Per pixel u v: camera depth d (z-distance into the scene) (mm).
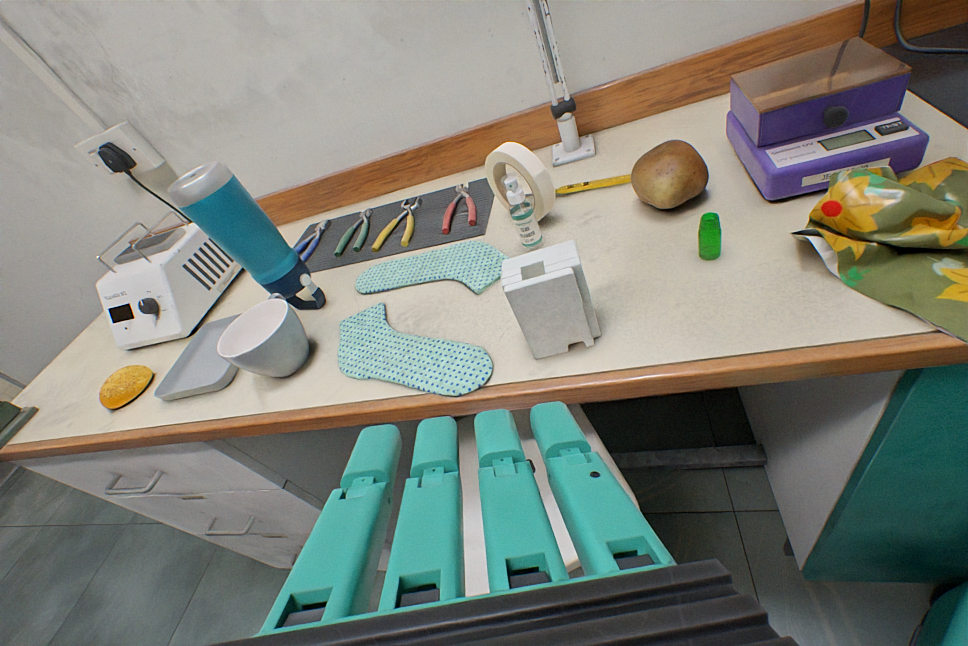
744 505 1055
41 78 776
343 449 912
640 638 50
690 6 621
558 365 427
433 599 76
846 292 374
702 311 412
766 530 1006
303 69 735
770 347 363
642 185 504
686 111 688
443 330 524
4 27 722
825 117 437
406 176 844
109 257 1123
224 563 1457
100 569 1630
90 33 726
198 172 522
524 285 372
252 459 709
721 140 598
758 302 397
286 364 542
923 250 373
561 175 685
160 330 728
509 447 127
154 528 1679
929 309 332
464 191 738
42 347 1485
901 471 502
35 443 675
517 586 77
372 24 676
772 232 450
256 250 559
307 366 569
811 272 400
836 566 774
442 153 801
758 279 415
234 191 524
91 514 1863
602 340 429
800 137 470
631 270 483
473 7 647
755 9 616
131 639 1381
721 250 457
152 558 1580
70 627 1495
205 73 756
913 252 374
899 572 765
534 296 380
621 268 491
